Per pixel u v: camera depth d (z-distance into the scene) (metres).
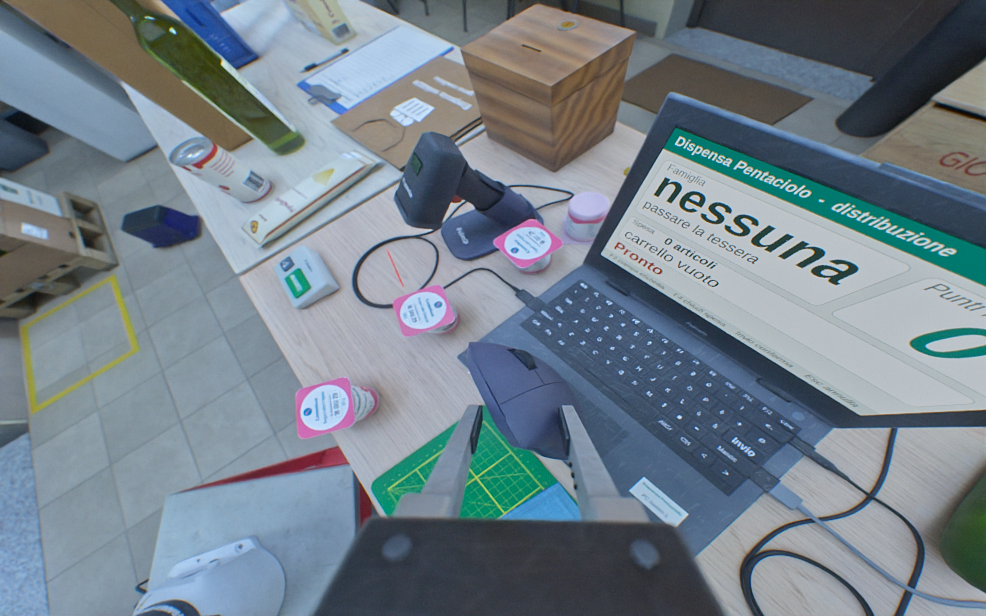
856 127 1.231
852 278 0.191
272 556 0.493
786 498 0.270
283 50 0.772
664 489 0.285
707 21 1.634
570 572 0.070
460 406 0.356
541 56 0.356
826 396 0.265
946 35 0.927
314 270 0.434
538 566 0.072
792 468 0.286
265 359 1.285
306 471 0.549
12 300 1.518
